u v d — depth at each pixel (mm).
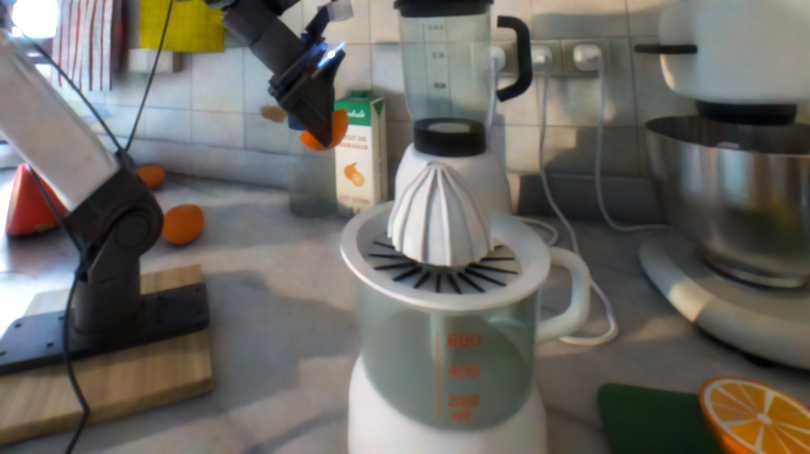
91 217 339
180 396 298
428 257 238
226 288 455
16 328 344
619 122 597
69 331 345
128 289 356
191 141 886
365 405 235
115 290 346
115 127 976
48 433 259
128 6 996
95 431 267
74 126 350
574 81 626
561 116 628
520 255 259
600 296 405
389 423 217
